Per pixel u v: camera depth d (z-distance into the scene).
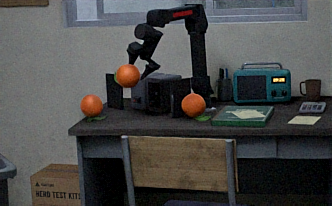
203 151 2.371
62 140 3.695
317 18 3.348
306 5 3.414
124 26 3.527
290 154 2.837
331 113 3.005
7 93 3.704
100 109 3.074
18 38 3.638
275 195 3.542
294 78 3.419
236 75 3.229
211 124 2.874
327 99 3.316
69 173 3.496
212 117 3.032
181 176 2.425
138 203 3.682
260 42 3.418
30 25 3.614
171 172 2.432
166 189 3.585
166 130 2.850
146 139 2.424
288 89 3.210
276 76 3.203
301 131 2.752
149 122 2.988
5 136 3.751
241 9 3.515
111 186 3.430
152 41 2.885
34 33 3.617
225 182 2.381
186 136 2.883
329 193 3.164
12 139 3.747
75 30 3.575
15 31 3.634
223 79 3.385
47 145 3.716
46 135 3.707
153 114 3.148
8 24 3.634
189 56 3.493
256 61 3.438
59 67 3.626
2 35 3.651
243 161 3.486
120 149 2.964
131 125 2.945
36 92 3.674
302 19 3.430
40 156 3.735
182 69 3.512
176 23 3.547
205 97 3.147
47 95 3.665
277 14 3.488
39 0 3.566
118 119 3.075
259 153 2.841
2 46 3.662
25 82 3.675
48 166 3.638
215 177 2.386
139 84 3.236
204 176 2.398
